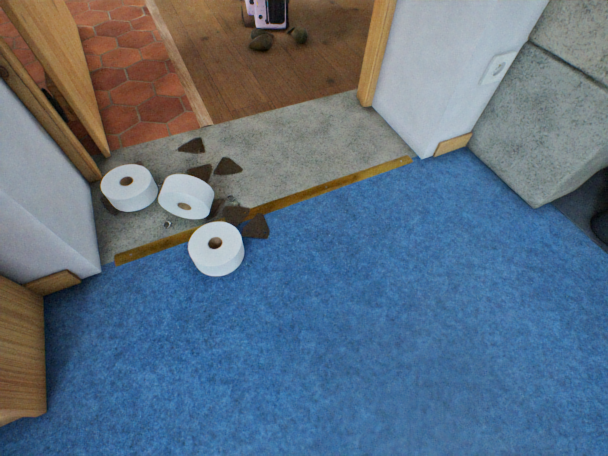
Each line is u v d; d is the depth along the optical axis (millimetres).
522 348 732
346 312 758
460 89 859
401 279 814
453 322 758
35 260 659
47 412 614
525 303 795
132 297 751
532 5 731
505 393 676
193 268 801
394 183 1001
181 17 1543
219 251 766
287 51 1416
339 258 839
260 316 741
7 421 591
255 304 757
